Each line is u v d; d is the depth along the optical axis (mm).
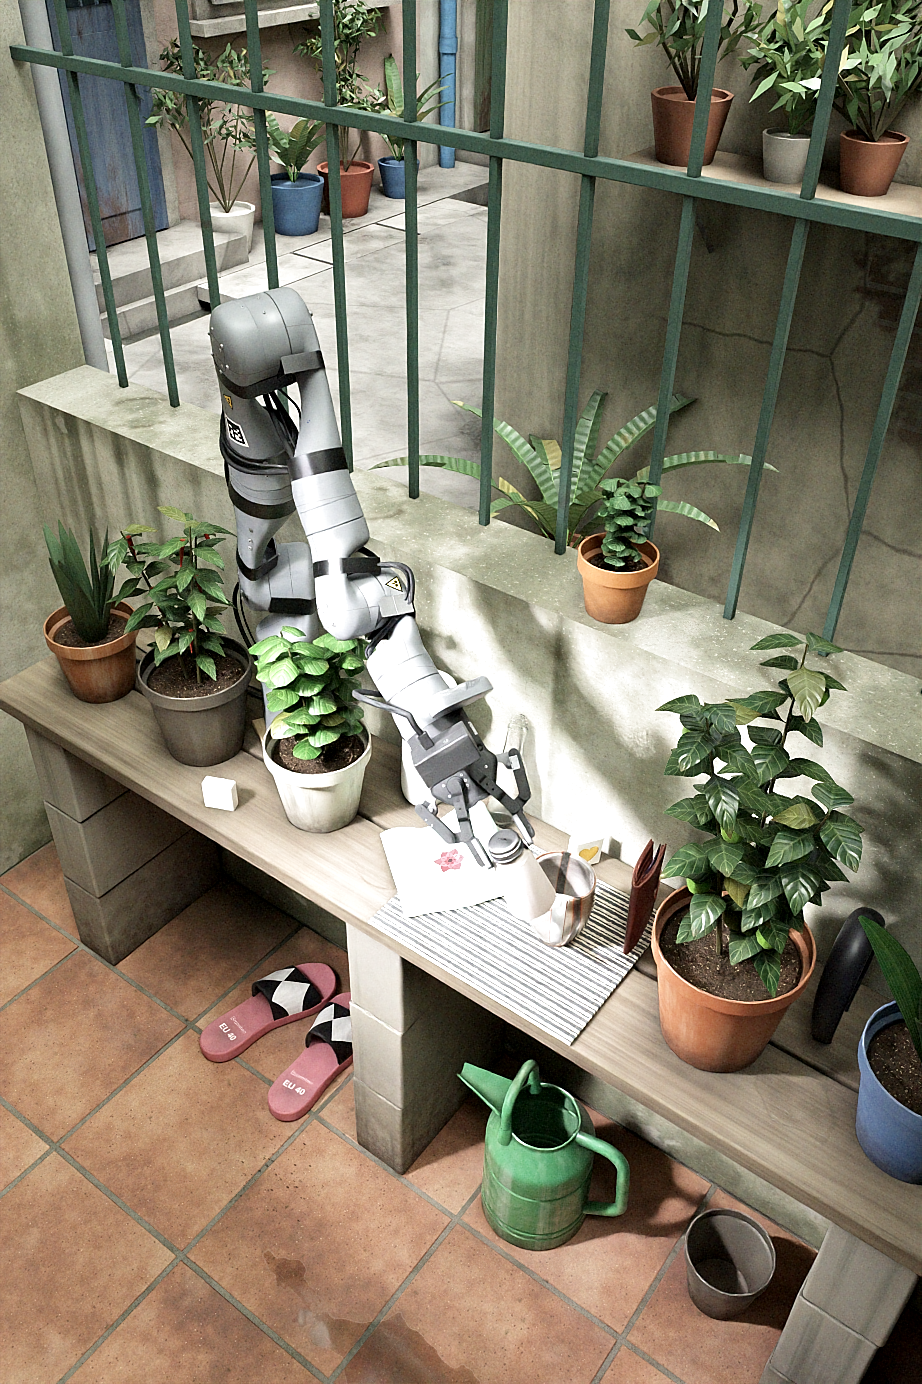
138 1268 1776
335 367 4509
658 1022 1423
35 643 2248
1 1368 1662
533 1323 1722
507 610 1545
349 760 1632
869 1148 1274
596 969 1479
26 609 2200
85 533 2093
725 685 1386
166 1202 1859
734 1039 1308
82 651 1802
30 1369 1662
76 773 1932
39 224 1921
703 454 3002
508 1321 1724
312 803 1618
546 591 1535
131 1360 1673
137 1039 2097
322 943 2277
